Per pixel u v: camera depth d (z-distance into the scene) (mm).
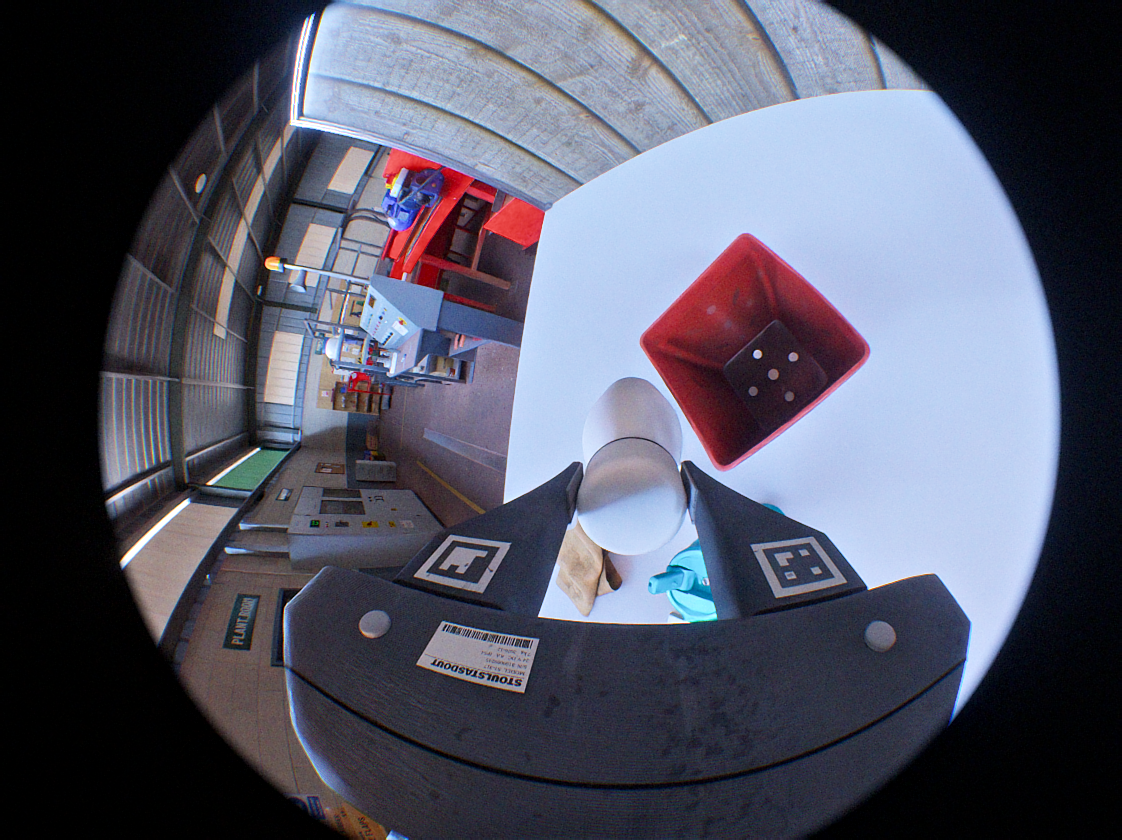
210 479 2852
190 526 1594
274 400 7003
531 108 473
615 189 662
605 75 367
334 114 348
